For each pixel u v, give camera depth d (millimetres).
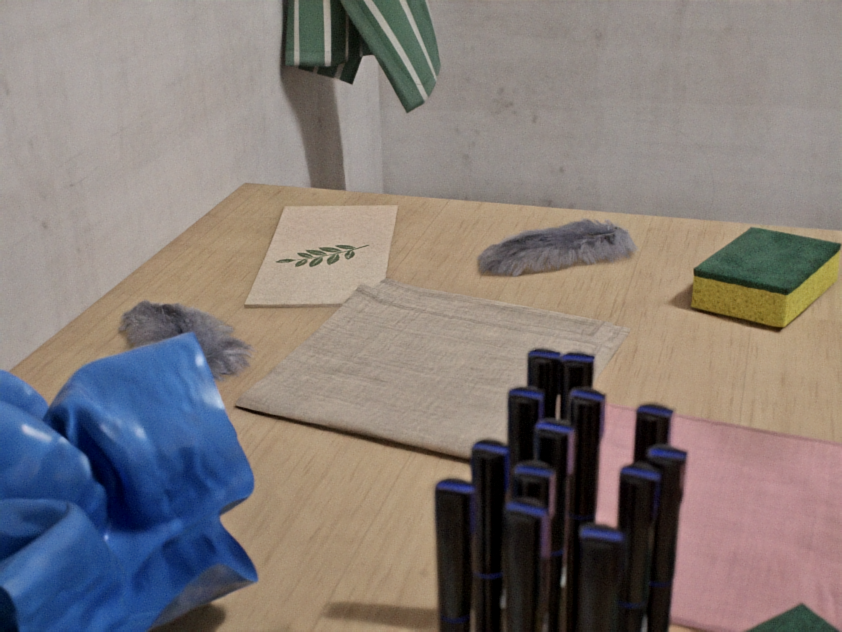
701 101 1353
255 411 732
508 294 873
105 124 877
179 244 980
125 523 604
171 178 982
